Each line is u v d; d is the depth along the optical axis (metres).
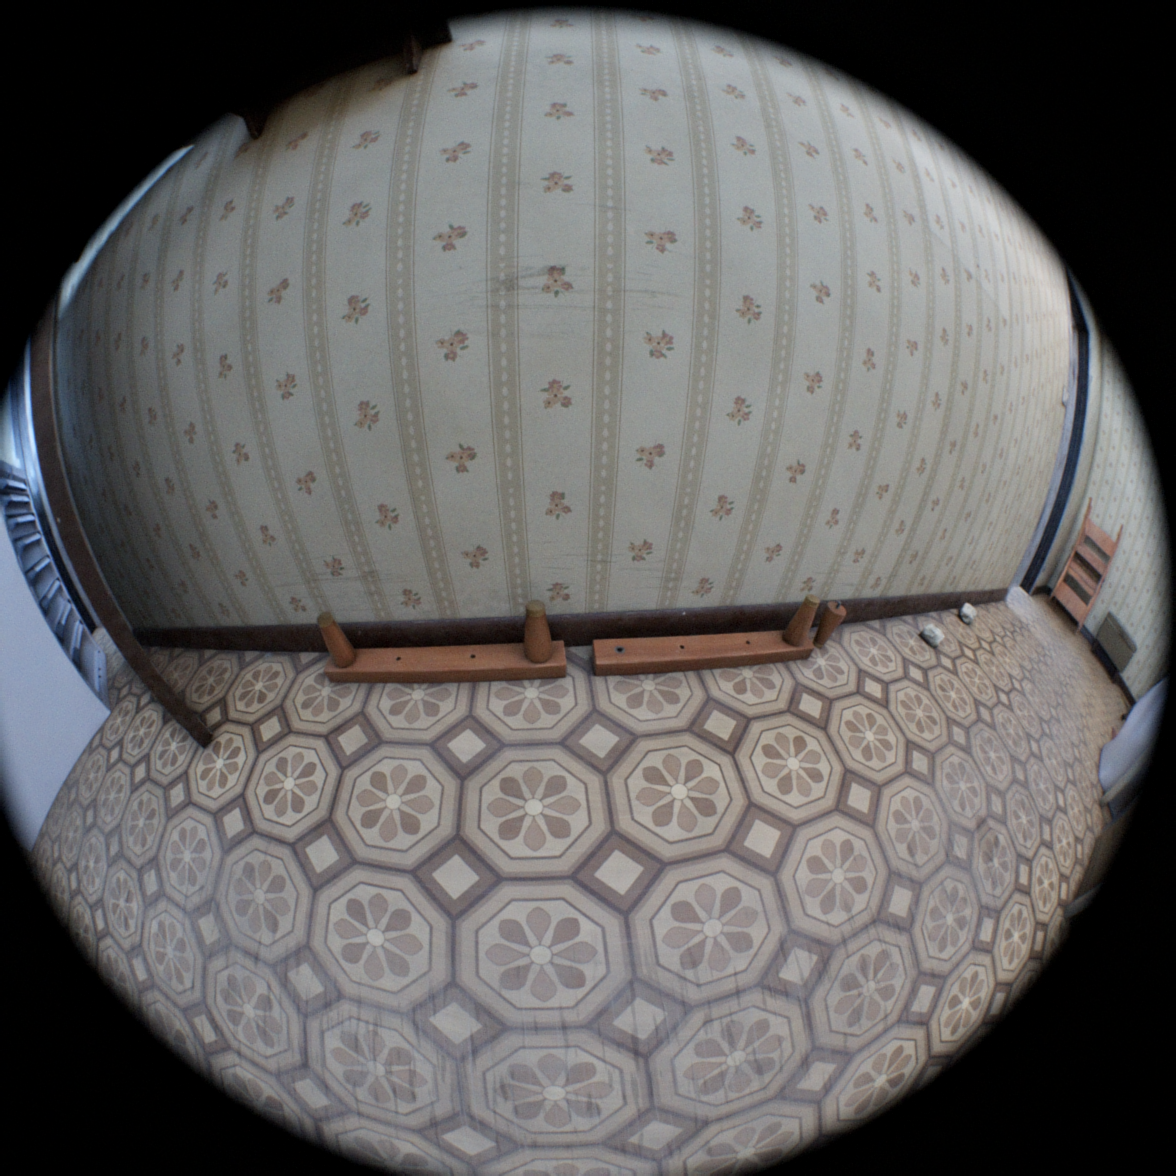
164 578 0.451
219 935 0.134
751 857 0.324
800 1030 0.104
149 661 0.268
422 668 0.549
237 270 0.163
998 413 0.311
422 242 0.236
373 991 0.169
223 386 0.279
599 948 0.251
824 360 0.347
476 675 0.563
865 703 0.499
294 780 0.383
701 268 0.280
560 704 0.542
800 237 0.219
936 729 0.412
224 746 0.393
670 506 0.503
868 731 0.449
